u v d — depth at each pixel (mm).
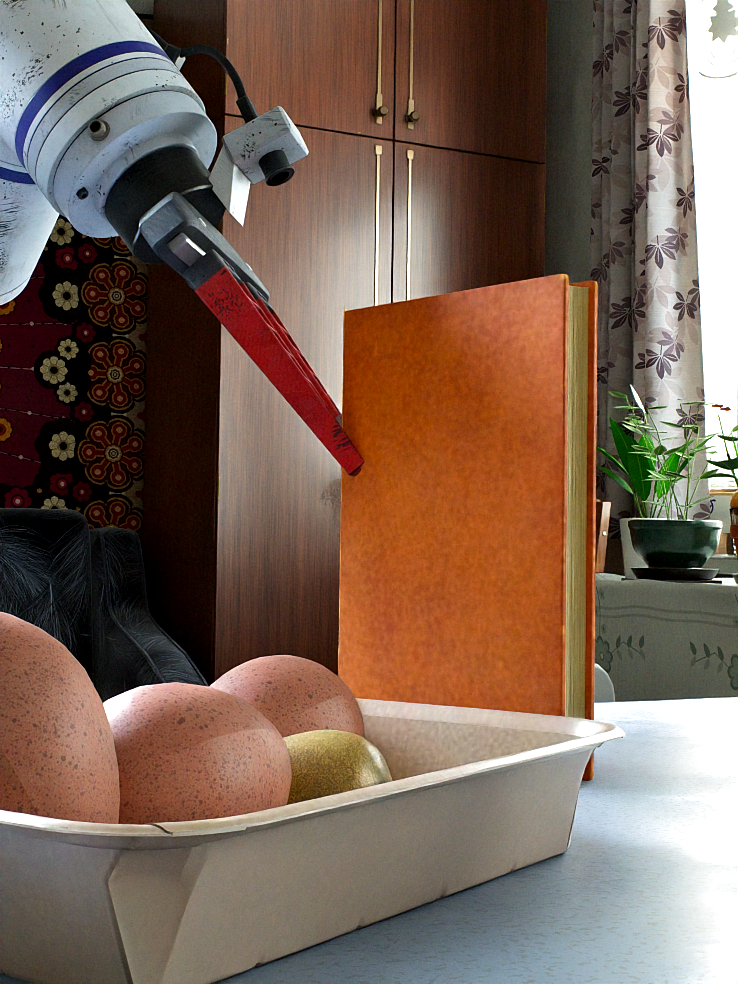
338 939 355
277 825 313
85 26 733
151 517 3694
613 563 3484
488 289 636
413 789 357
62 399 3696
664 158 3134
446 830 384
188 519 3410
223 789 370
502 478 626
